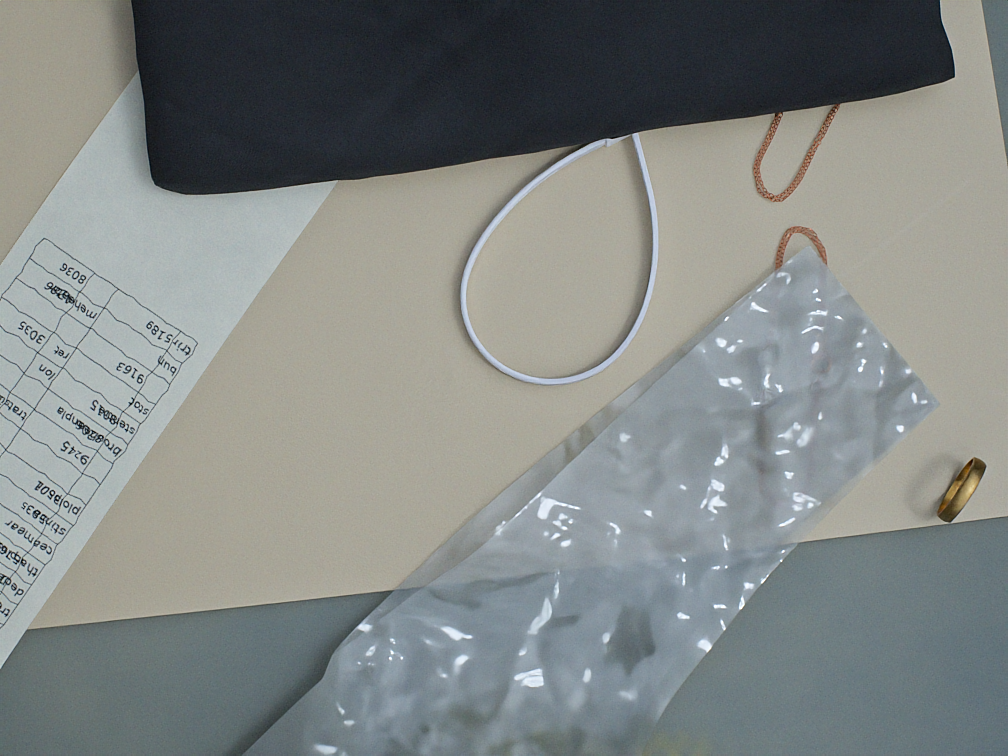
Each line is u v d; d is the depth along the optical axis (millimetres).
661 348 652
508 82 637
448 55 642
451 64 641
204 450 649
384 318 653
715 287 654
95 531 646
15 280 655
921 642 643
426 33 646
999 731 640
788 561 646
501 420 650
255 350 652
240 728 641
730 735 640
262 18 647
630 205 657
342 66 647
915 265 655
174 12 643
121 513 647
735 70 639
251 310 654
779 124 660
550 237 656
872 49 640
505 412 650
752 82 640
